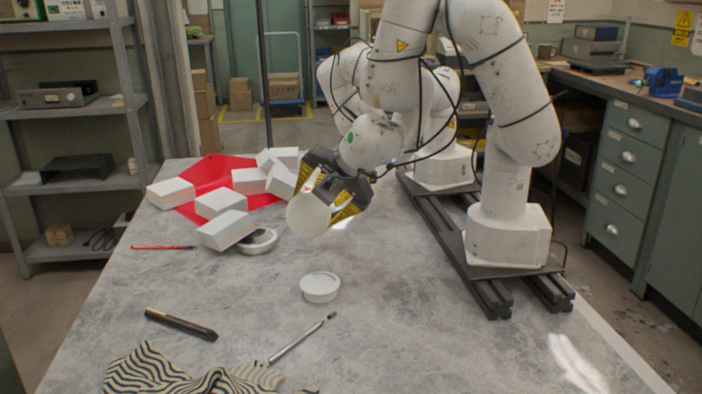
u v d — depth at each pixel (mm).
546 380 691
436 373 710
